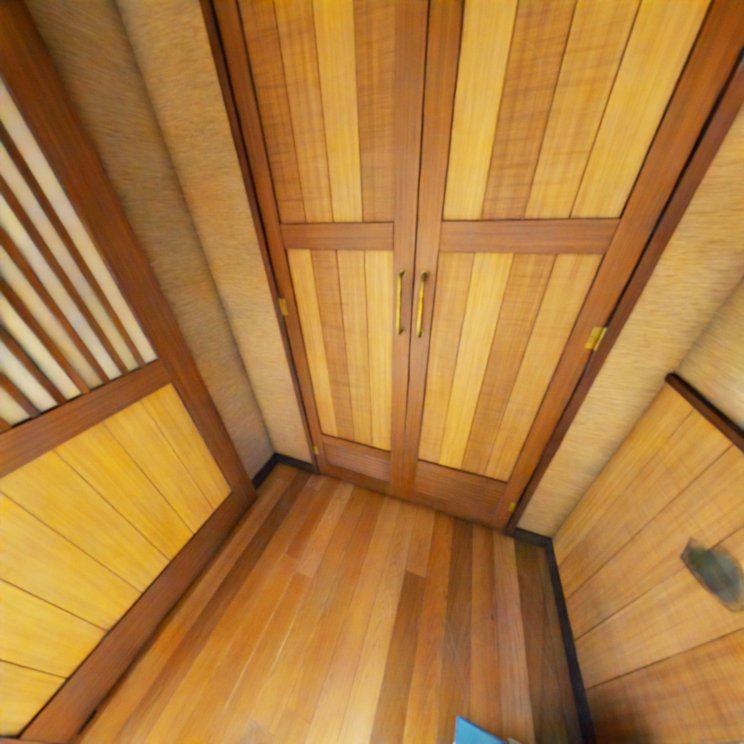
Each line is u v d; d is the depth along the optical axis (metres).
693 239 0.508
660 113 0.450
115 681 0.831
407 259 0.711
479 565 1.088
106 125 0.649
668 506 0.581
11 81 0.485
